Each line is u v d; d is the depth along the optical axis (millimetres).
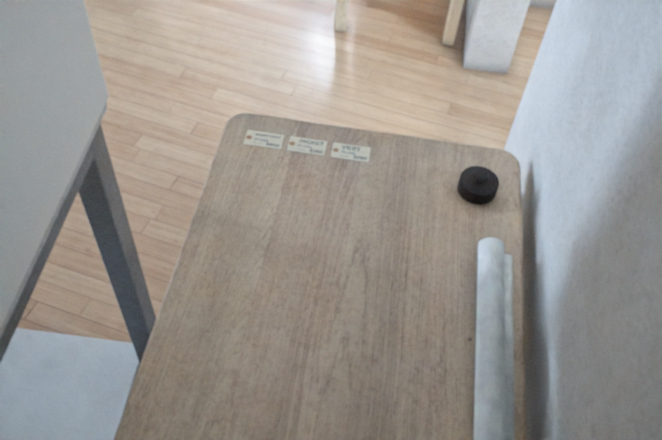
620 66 762
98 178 971
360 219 1020
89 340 1449
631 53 733
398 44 2482
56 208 810
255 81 2324
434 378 869
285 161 1085
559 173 946
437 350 893
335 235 1000
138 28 2469
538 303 952
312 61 2402
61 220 855
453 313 929
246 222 1007
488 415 808
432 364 881
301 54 2422
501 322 890
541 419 855
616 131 742
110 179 1008
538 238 1007
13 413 1345
